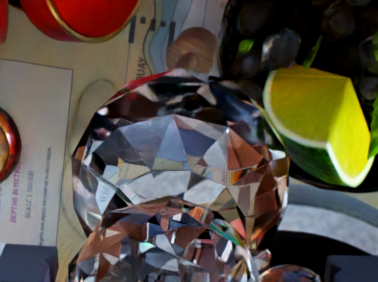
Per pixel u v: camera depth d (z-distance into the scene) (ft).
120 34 1.387
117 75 1.410
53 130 1.466
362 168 0.818
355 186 0.805
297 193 1.077
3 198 1.528
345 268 0.538
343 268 0.538
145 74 1.398
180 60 1.230
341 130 0.770
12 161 1.467
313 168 0.786
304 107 0.783
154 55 1.385
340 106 0.767
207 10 1.342
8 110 1.474
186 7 1.348
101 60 1.408
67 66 1.425
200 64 1.273
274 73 0.829
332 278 0.546
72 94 1.438
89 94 1.401
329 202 1.053
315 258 1.235
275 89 0.813
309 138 0.760
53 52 1.423
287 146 0.787
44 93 1.449
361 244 1.038
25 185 1.510
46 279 0.544
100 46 1.401
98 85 1.398
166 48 1.377
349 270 0.535
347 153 0.784
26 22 1.417
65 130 1.461
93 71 1.417
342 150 0.774
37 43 1.424
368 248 1.038
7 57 1.444
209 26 1.349
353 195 1.378
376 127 0.776
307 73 0.809
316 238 1.192
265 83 0.826
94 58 1.410
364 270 0.535
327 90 0.783
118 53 1.398
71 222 1.512
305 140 0.762
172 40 1.370
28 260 0.557
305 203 1.042
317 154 0.756
